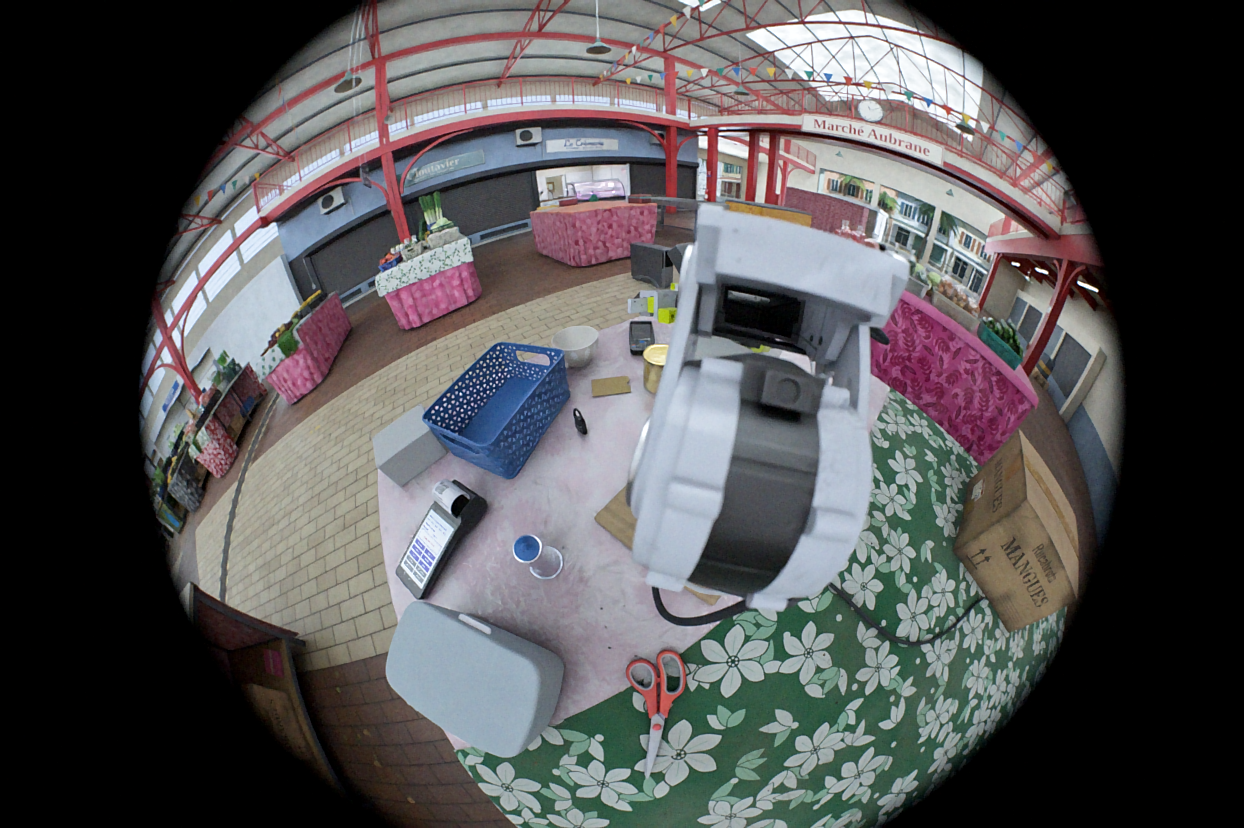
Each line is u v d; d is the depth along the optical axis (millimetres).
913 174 6464
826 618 269
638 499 90
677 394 80
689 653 269
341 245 4144
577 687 235
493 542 389
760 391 74
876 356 1645
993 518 185
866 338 79
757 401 75
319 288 4230
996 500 200
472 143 4770
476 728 116
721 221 60
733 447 68
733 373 83
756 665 242
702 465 68
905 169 6695
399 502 425
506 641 214
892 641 201
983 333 806
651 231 4047
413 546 340
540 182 8958
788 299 158
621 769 137
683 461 69
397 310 2569
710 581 74
